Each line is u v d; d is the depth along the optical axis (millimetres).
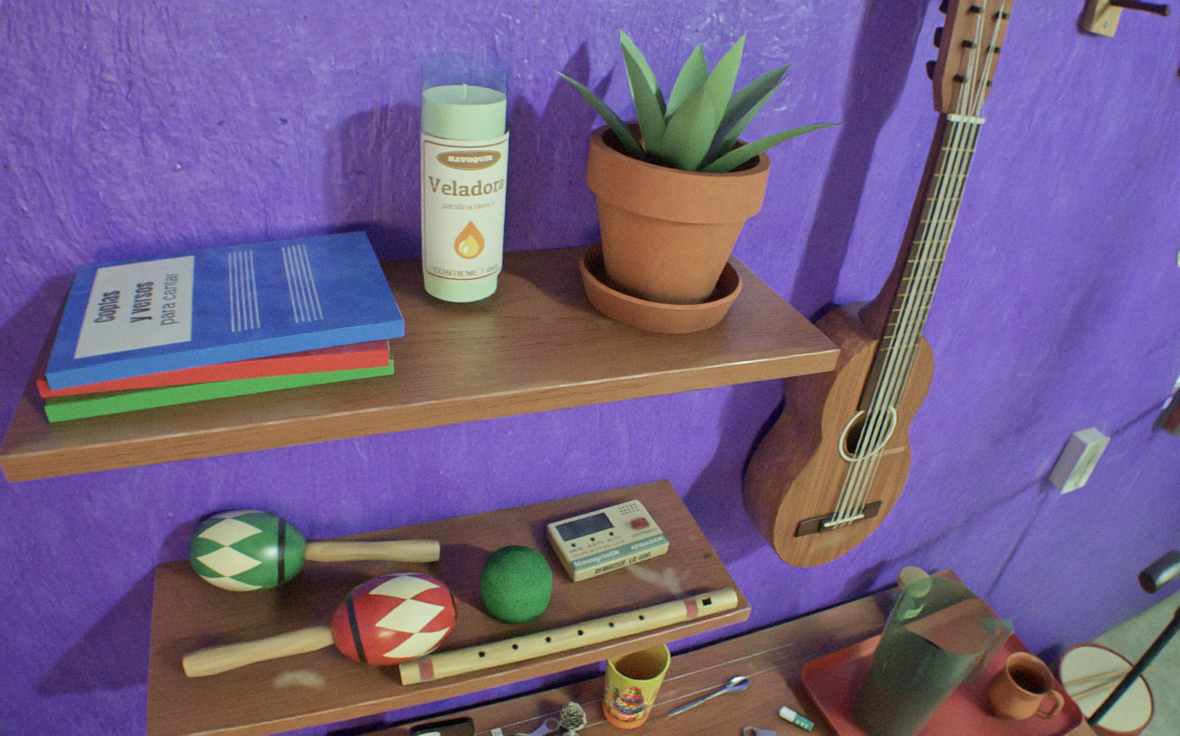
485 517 779
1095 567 1723
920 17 640
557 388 469
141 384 393
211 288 449
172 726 529
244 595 651
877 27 631
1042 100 756
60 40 404
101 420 384
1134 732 1625
